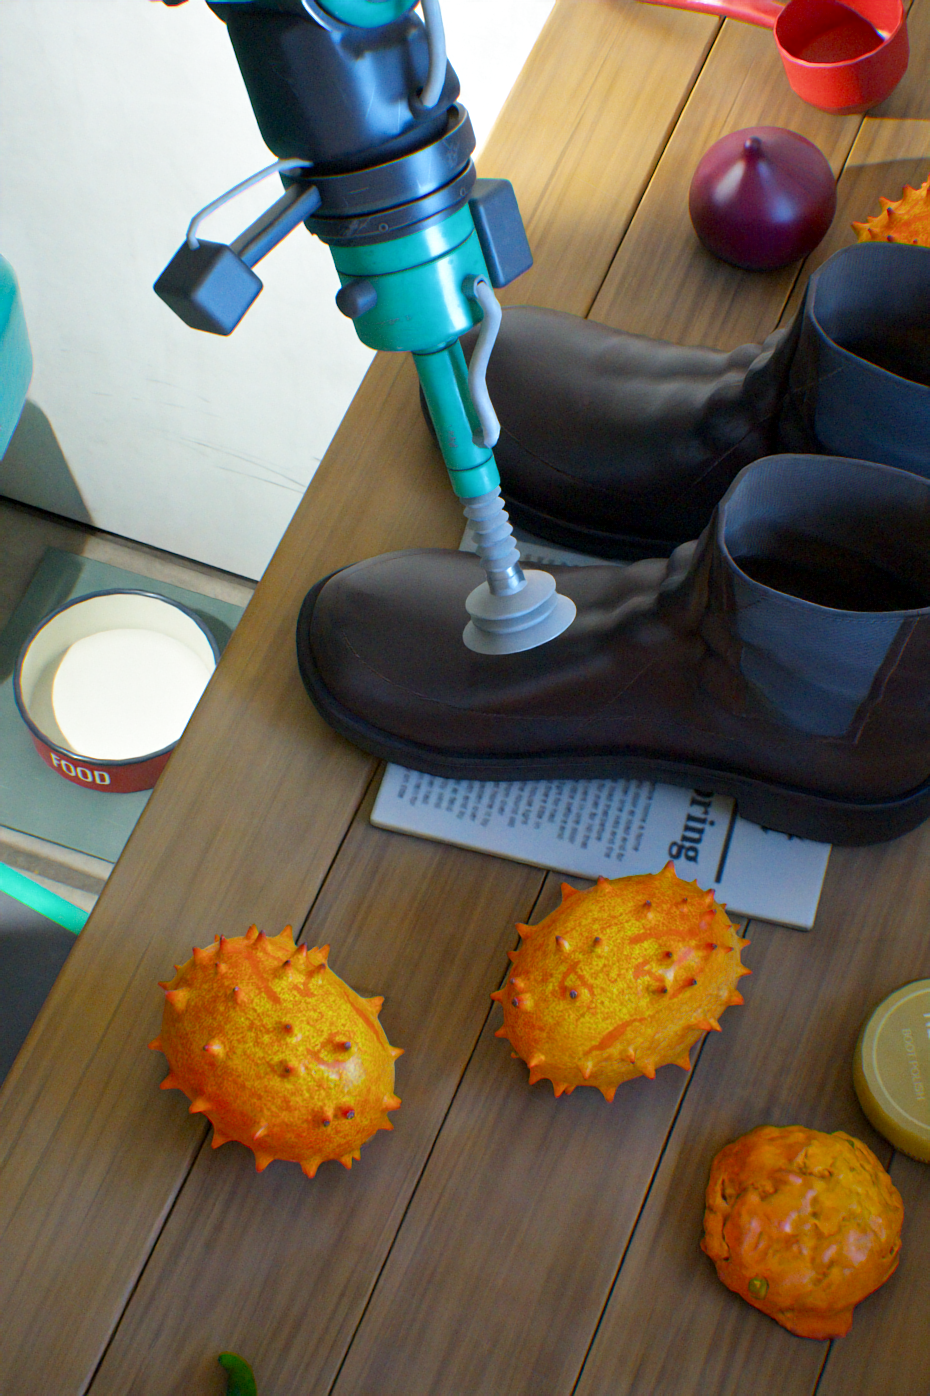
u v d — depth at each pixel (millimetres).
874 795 1220
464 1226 1165
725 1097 1196
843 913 1242
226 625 2373
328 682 1257
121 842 2265
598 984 1132
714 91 1493
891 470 1131
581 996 1129
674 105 1487
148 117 1943
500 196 1029
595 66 1500
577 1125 1188
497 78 1782
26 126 2002
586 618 1216
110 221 2058
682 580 1167
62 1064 1199
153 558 2415
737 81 1496
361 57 952
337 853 1257
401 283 997
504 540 1070
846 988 1223
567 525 1317
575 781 1268
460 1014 1214
